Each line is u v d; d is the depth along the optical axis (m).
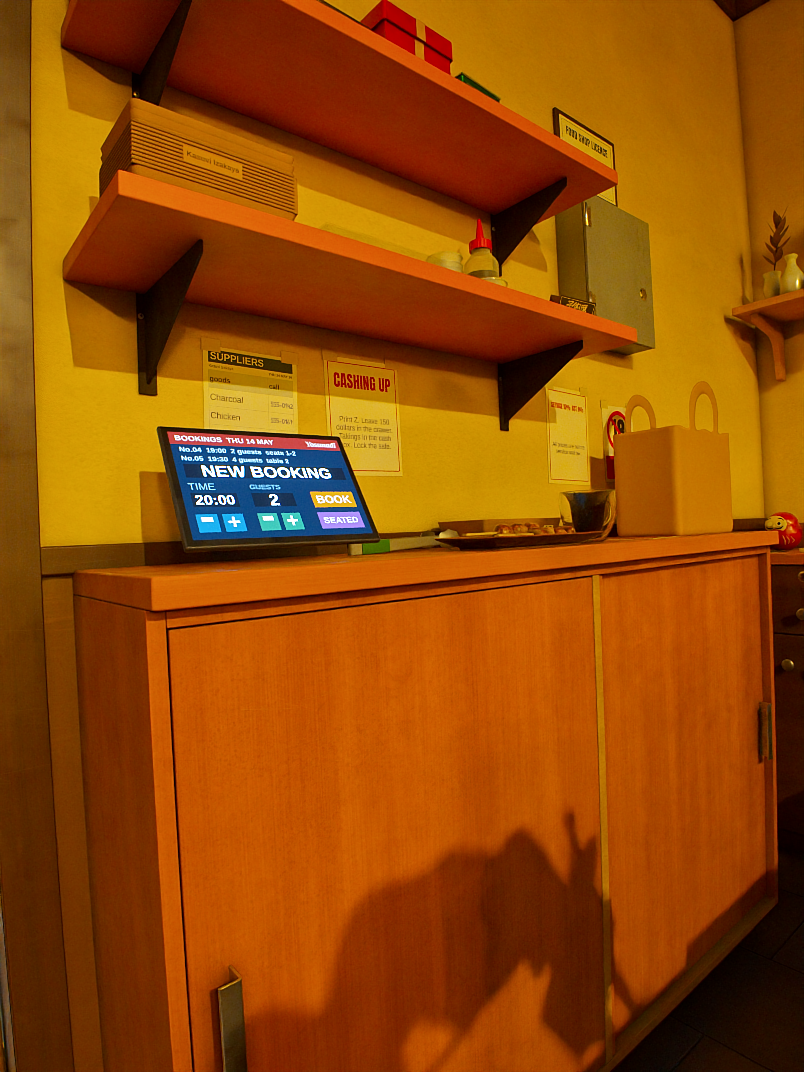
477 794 0.811
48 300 0.763
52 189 0.768
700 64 1.899
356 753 0.696
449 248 1.195
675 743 1.160
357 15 1.071
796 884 1.610
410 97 0.908
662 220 1.708
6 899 0.704
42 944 0.725
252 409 0.931
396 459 1.099
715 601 1.272
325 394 1.012
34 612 0.734
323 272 0.793
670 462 1.277
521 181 1.148
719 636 1.280
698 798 1.212
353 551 0.907
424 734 0.758
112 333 0.810
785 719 1.731
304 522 0.774
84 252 0.703
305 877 0.651
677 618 1.173
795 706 1.711
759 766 1.392
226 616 0.604
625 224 1.441
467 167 1.097
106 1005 0.739
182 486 0.719
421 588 0.758
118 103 0.819
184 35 0.770
